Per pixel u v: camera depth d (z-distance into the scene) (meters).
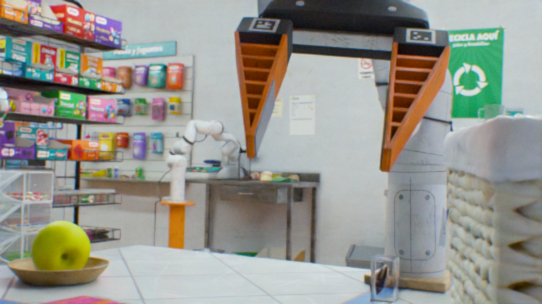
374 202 4.584
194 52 5.347
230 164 4.839
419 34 0.413
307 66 4.864
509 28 4.202
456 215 0.484
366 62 4.645
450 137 0.501
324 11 0.435
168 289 0.913
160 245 5.440
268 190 4.426
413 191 0.986
